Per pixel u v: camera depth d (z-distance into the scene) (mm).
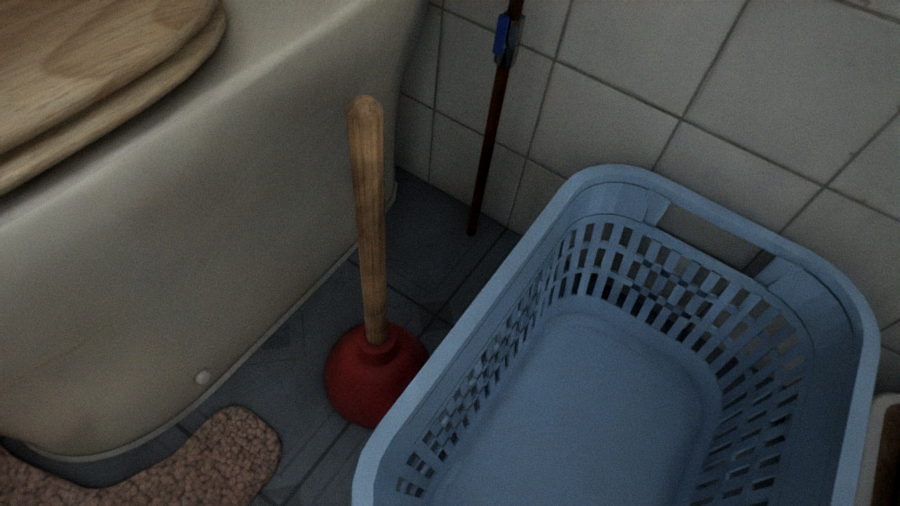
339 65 433
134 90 290
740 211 580
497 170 755
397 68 578
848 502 400
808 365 537
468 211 842
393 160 780
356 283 747
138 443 596
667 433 662
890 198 485
